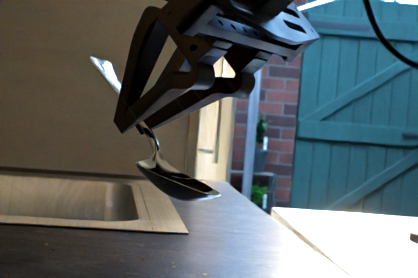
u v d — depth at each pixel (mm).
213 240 717
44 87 1225
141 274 559
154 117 531
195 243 695
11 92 1220
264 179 5247
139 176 1229
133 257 615
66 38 1225
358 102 5317
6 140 1222
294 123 5251
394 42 5325
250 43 489
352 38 5293
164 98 486
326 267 637
